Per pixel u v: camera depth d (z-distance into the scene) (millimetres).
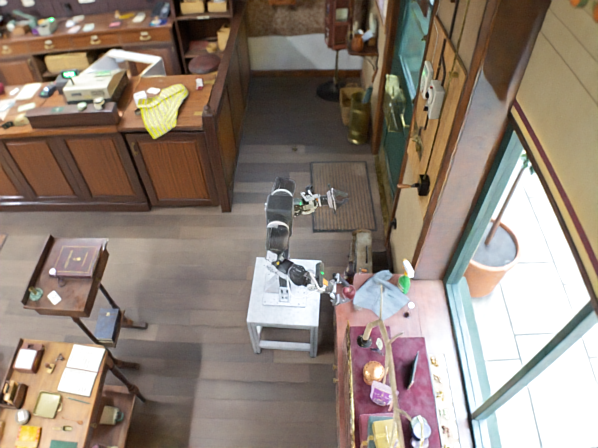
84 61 4372
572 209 1149
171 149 3109
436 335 2264
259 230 3470
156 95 3150
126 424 2294
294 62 4782
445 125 1829
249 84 4741
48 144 3087
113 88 3022
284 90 4743
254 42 4602
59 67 4428
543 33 1271
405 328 2298
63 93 3212
